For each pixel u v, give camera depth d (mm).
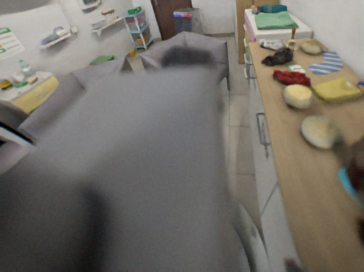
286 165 336
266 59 729
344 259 226
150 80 153
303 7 1060
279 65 733
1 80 1040
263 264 562
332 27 726
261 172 614
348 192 263
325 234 240
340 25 658
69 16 1789
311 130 360
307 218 253
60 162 80
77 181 69
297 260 282
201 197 58
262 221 590
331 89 495
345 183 268
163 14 3154
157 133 95
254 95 904
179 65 221
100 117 114
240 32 1873
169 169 72
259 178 660
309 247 232
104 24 2402
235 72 1954
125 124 105
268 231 493
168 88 137
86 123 108
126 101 128
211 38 1503
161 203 58
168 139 89
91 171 73
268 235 500
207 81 138
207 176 67
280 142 397
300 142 379
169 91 133
